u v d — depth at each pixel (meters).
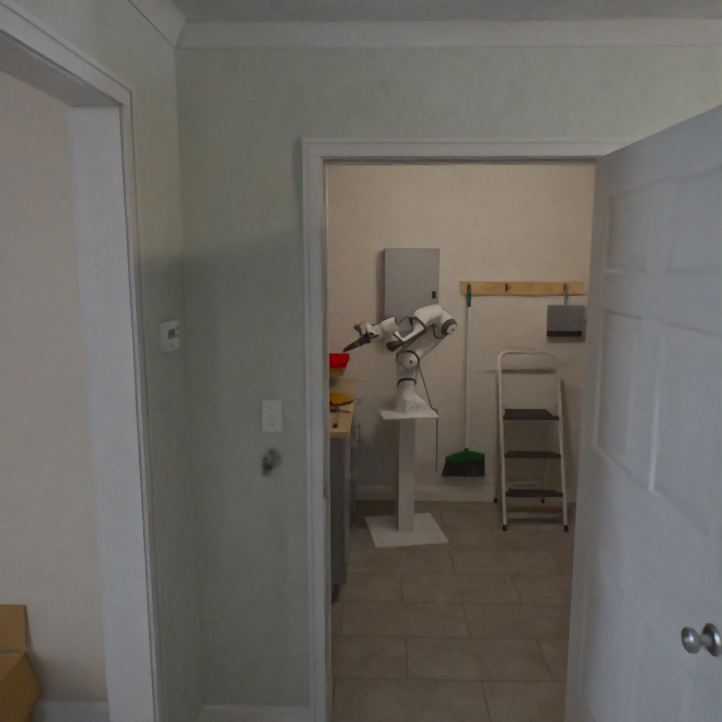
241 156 2.031
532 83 1.979
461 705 2.487
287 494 2.207
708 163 1.360
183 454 2.094
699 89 1.972
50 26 1.239
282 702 2.335
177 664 2.041
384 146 2.006
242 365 2.139
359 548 3.848
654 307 1.608
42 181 2.056
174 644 2.010
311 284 2.079
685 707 1.469
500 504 4.549
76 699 2.350
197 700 2.269
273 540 2.235
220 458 2.192
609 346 1.902
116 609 1.777
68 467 2.208
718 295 1.323
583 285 4.363
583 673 2.144
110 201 1.601
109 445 1.702
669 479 1.537
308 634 2.290
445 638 2.930
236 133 2.021
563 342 4.428
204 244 2.078
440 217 4.311
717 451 1.327
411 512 4.043
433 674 2.674
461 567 3.610
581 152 1.997
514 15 1.870
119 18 1.566
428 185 4.279
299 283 2.091
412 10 1.833
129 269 1.632
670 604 1.527
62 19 1.285
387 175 4.274
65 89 1.412
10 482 2.221
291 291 2.096
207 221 2.066
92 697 2.347
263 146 2.025
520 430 4.533
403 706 2.481
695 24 1.901
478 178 4.265
